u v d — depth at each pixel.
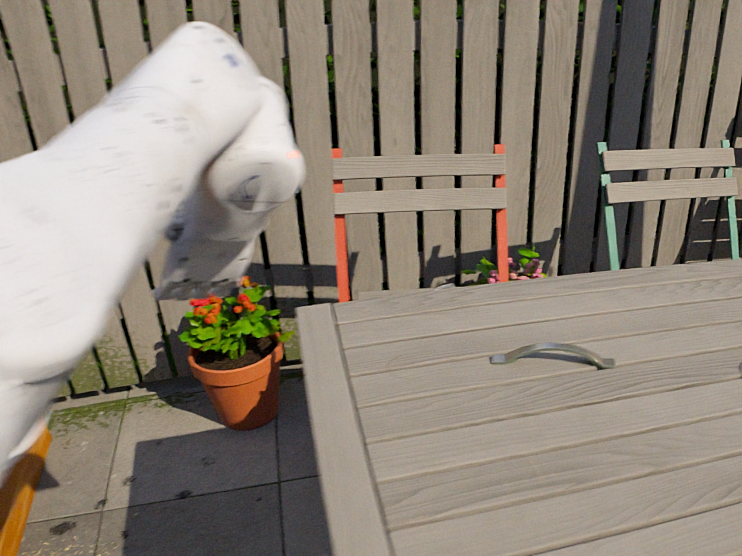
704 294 1.209
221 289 0.665
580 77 1.917
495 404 0.911
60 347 0.211
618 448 0.857
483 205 1.569
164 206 0.328
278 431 1.971
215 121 0.397
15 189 0.228
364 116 1.789
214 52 0.411
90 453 1.828
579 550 0.721
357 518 0.734
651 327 1.100
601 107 1.996
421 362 0.978
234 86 0.419
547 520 0.752
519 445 0.849
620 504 0.779
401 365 0.969
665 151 1.686
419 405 0.899
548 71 1.878
